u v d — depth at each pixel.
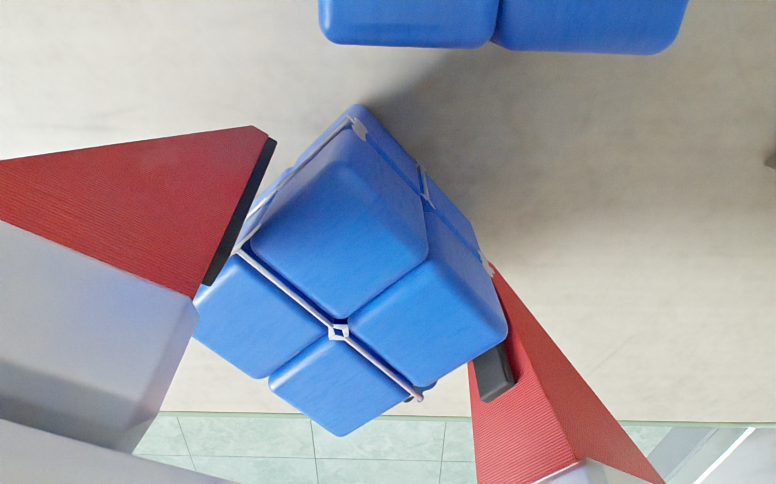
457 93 0.087
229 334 0.068
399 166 0.077
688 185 0.096
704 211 0.099
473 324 0.066
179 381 0.130
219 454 1.357
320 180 0.055
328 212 0.057
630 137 0.091
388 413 0.135
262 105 0.089
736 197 0.097
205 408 0.136
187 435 1.315
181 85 0.088
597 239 0.103
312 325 0.067
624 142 0.091
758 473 0.298
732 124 0.089
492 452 0.068
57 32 0.084
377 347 0.068
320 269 0.061
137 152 0.050
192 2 0.080
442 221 0.080
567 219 0.101
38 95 0.090
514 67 0.085
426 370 0.071
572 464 0.057
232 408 0.136
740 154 0.092
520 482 0.061
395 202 0.061
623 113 0.089
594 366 0.123
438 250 0.065
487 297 0.069
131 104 0.090
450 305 0.064
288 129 0.092
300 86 0.087
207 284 0.056
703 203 0.098
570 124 0.090
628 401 0.130
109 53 0.085
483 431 0.072
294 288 0.065
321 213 0.057
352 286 0.063
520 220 0.101
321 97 0.088
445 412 0.134
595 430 0.065
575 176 0.095
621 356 0.121
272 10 0.081
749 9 0.079
